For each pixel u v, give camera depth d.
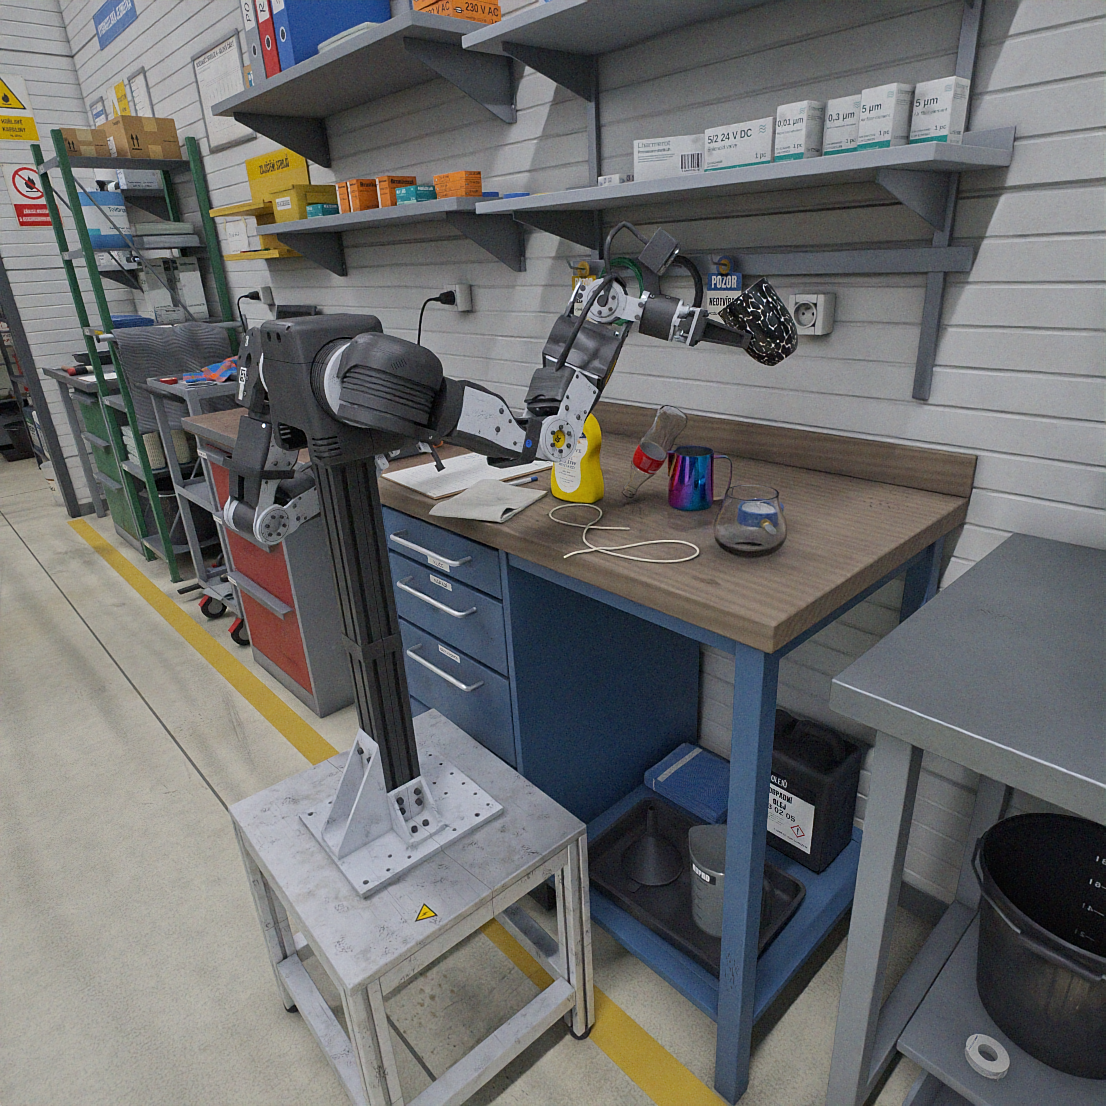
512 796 1.214
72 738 2.246
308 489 1.092
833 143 1.030
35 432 5.144
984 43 1.014
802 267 1.272
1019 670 0.794
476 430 0.853
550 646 1.346
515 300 1.862
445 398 0.824
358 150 2.172
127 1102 1.252
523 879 1.082
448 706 1.526
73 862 1.771
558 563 1.088
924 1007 1.130
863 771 1.509
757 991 1.199
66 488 4.231
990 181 1.054
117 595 3.228
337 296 2.514
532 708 1.354
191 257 3.212
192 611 3.038
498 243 1.742
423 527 1.384
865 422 1.291
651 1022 1.334
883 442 1.266
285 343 0.845
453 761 1.306
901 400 1.235
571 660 1.397
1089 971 0.913
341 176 2.279
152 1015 1.396
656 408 1.628
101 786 2.028
